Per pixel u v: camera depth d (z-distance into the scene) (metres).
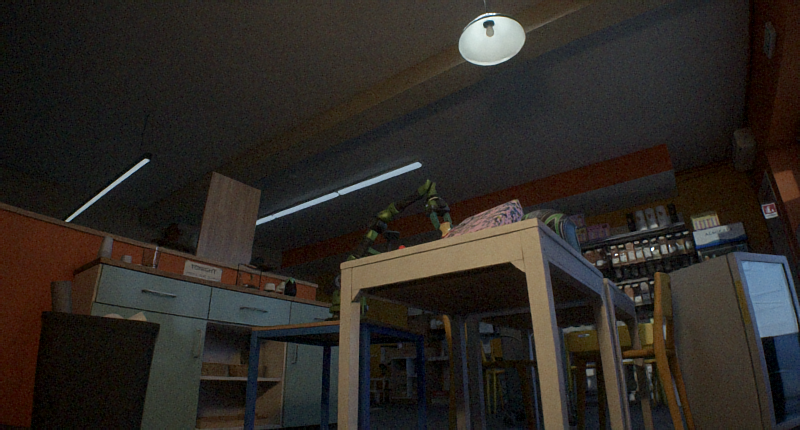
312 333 1.580
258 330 1.694
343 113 4.220
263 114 4.460
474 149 5.224
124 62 3.612
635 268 5.326
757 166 4.657
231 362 2.714
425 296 1.509
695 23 3.287
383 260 1.336
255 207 3.326
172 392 1.968
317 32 3.421
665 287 1.829
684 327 2.039
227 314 2.334
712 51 3.585
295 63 3.755
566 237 1.570
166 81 3.896
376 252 2.295
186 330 2.115
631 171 5.279
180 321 2.101
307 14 3.243
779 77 3.017
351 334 1.332
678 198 5.728
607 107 4.434
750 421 1.622
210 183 3.041
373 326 1.541
